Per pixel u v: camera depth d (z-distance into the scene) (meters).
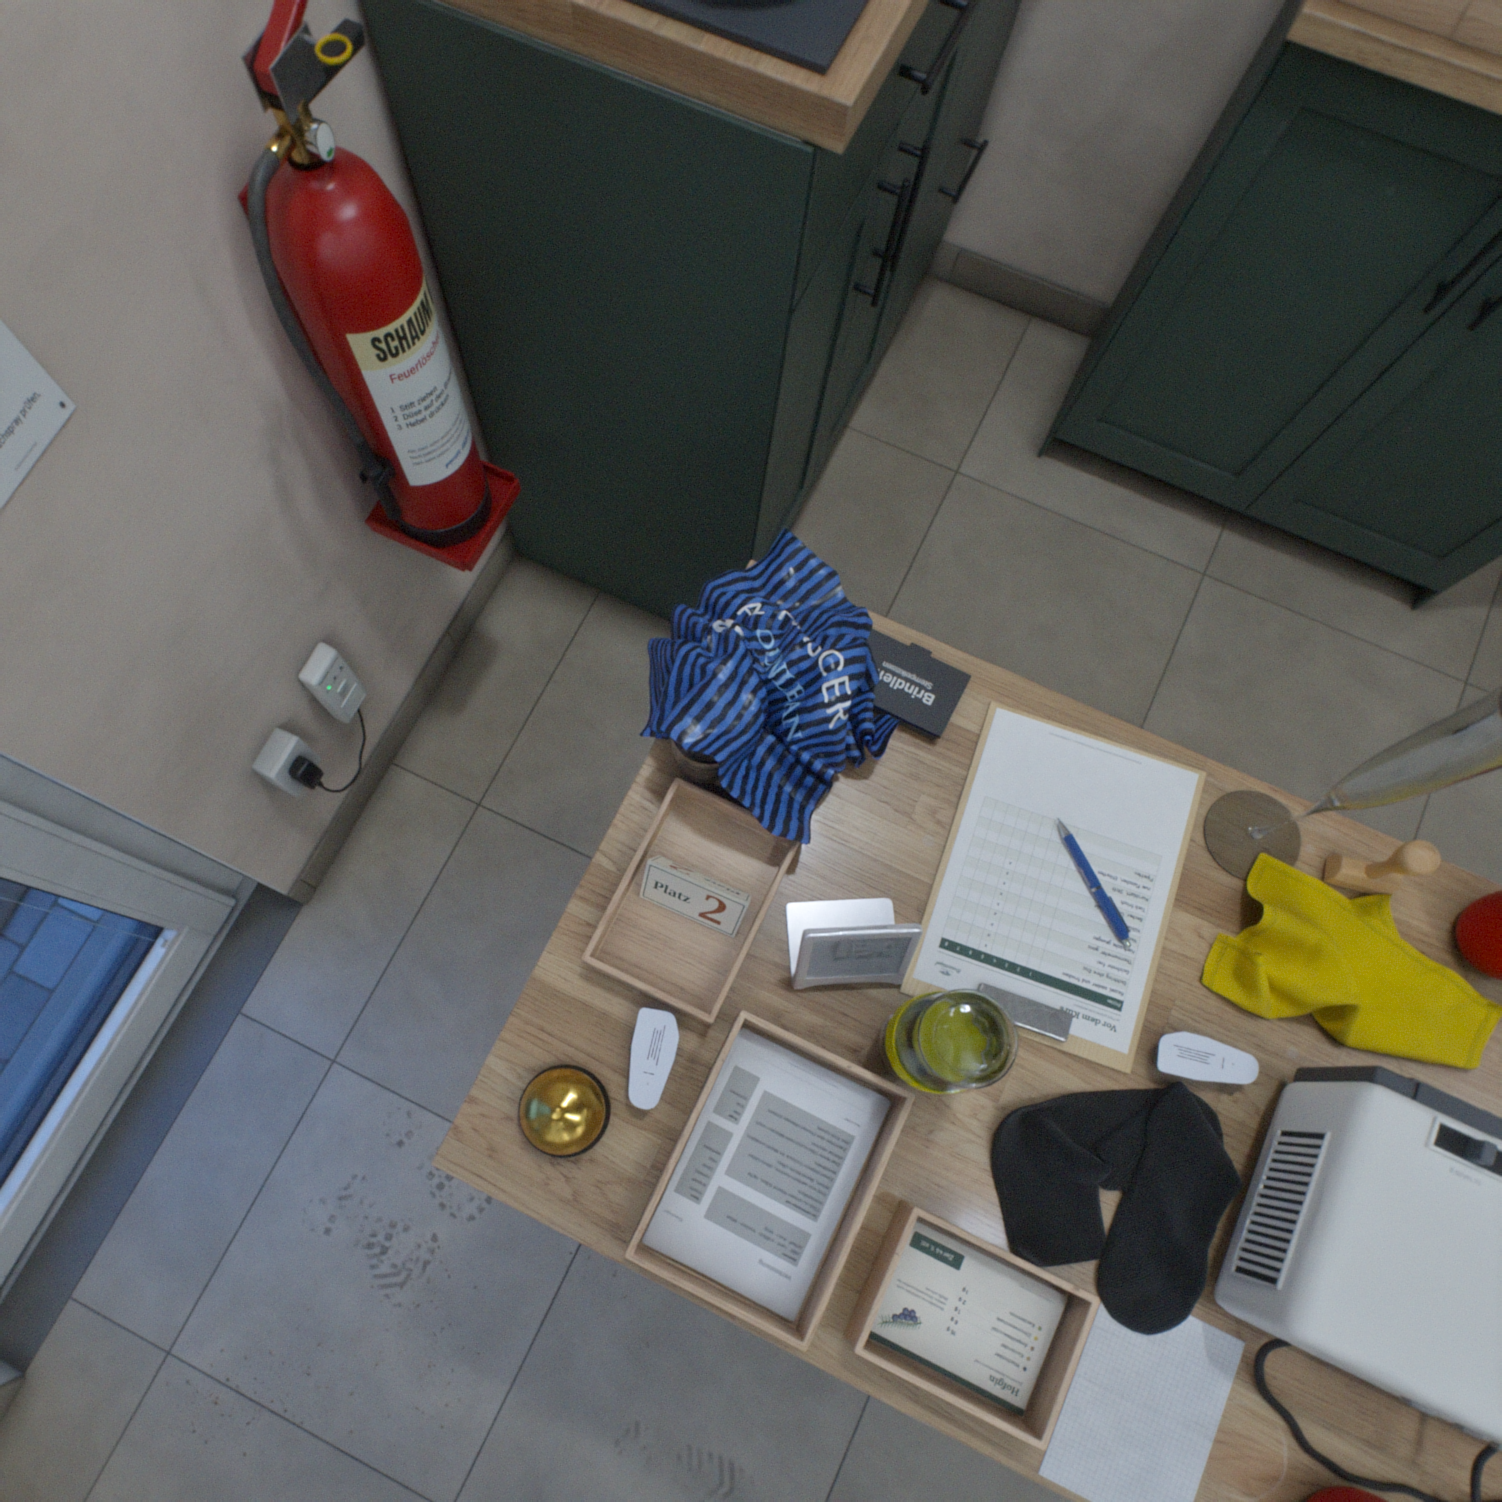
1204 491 1.566
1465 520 1.408
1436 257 1.119
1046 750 0.726
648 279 0.928
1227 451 1.485
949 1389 0.606
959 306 1.739
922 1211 0.615
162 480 0.838
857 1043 0.679
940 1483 1.299
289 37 0.649
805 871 0.708
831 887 0.705
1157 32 1.276
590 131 0.808
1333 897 0.700
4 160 0.601
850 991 0.687
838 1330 0.636
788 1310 0.627
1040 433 1.678
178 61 0.678
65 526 0.766
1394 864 0.651
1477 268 1.105
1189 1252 0.637
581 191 0.869
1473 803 1.521
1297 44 0.995
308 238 0.743
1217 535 1.632
